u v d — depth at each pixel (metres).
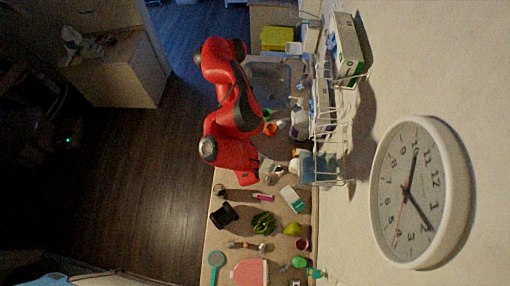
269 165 0.769
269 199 1.231
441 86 0.305
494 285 0.196
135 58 1.845
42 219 1.950
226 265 1.095
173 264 1.853
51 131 2.260
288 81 1.569
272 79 1.760
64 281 0.852
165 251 1.900
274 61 1.654
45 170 2.199
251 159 0.673
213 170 2.230
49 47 2.033
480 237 0.210
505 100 0.196
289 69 1.616
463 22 0.248
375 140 0.569
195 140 2.364
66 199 2.061
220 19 3.203
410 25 0.384
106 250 1.865
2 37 1.956
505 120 0.195
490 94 0.212
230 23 3.154
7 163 2.071
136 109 2.537
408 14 0.386
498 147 0.200
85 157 2.280
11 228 1.906
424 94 0.357
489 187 0.207
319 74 1.350
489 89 0.213
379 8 0.522
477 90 0.229
